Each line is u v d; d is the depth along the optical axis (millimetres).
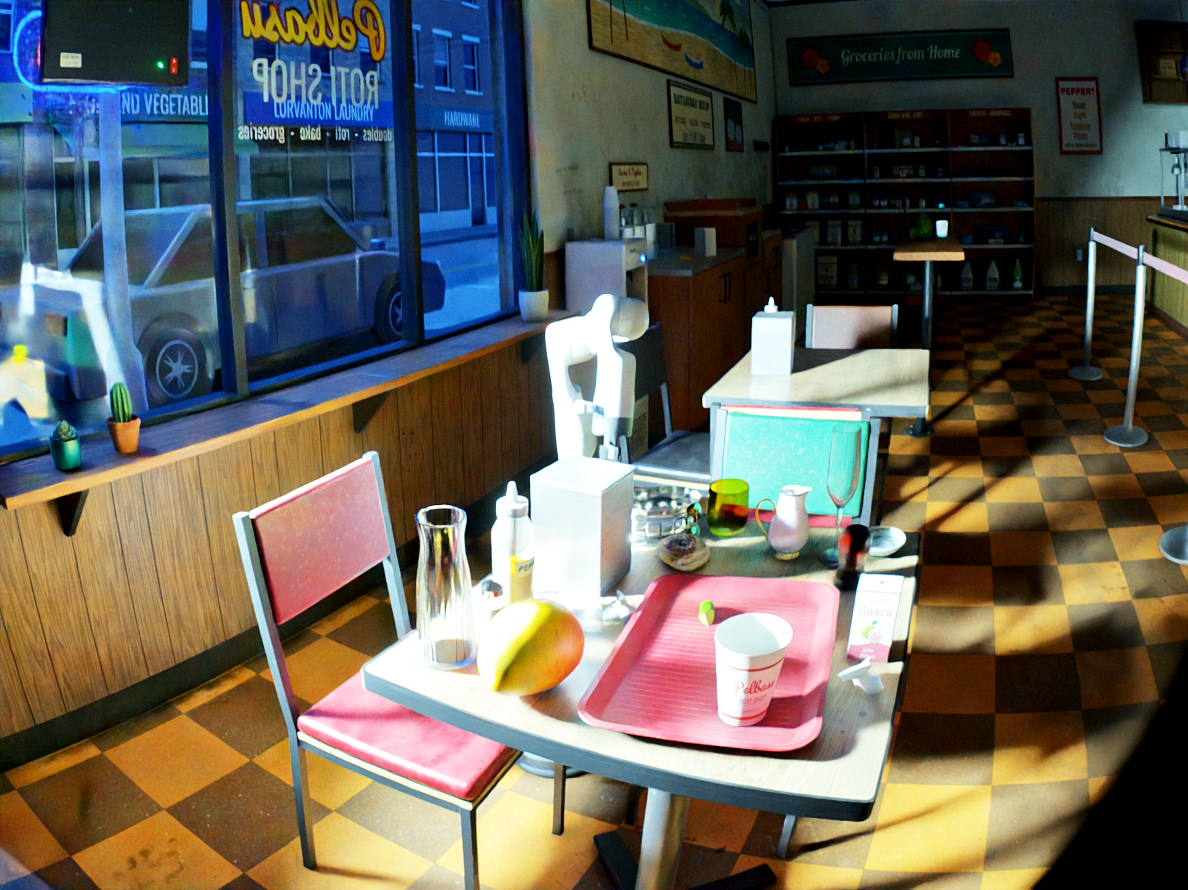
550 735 782
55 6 1637
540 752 779
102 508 1796
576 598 1115
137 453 1752
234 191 2265
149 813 1389
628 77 4668
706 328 4075
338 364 2645
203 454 2092
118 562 1819
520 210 3711
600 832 1375
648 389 2671
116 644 1777
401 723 1215
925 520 2616
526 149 3692
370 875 1270
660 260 4360
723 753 698
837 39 8036
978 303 6816
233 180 2261
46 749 1521
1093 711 1149
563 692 869
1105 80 6023
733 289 4561
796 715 730
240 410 2158
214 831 1367
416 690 893
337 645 2282
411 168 2971
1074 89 6289
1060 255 6537
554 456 3834
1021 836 896
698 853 1246
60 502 1671
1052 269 6606
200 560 2053
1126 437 2653
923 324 3600
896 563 1033
